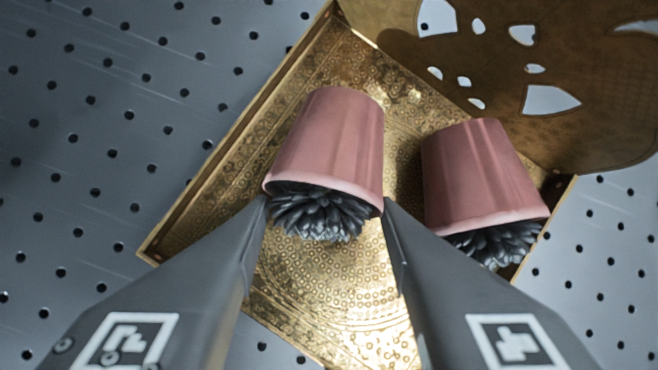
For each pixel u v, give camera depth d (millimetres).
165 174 210
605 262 232
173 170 210
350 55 191
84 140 207
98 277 202
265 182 147
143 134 210
